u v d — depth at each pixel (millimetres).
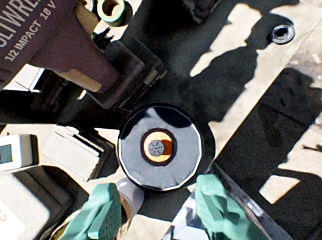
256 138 1087
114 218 107
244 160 1092
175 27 334
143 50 284
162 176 287
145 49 286
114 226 109
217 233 84
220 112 310
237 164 1098
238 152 1101
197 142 280
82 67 180
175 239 900
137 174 295
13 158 352
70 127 326
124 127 305
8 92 325
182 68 327
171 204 317
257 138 1086
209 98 315
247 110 302
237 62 310
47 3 105
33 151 375
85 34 158
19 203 300
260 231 79
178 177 282
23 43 111
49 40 137
